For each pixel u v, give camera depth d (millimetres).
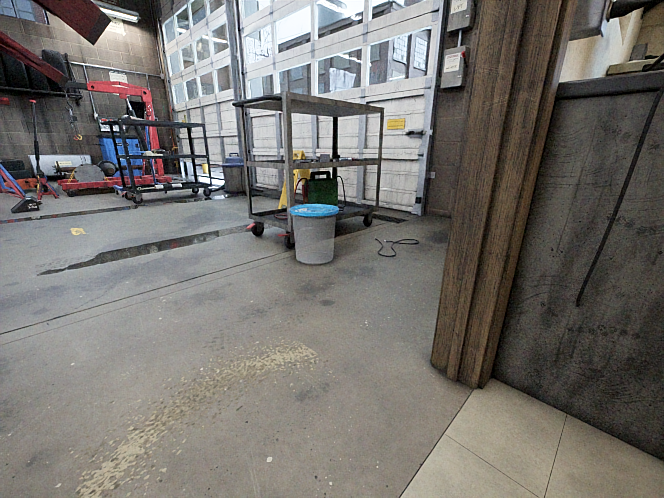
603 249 598
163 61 6520
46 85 5043
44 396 762
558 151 612
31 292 1309
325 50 3241
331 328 1055
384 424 689
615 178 562
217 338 997
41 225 2435
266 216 2189
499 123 598
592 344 648
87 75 5826
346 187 3533
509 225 640
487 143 622
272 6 3657
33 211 2967
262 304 1216
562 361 697
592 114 564
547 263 672
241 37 4255
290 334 1020
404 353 928
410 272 1537
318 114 2285
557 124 603
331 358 904
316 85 3477
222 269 1566
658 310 562
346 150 3359
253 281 1426
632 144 536
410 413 717
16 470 587
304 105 1811
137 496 544
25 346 954
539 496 547
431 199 2845
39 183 3722
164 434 661
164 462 604
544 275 682
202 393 772
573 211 618
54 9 1474
